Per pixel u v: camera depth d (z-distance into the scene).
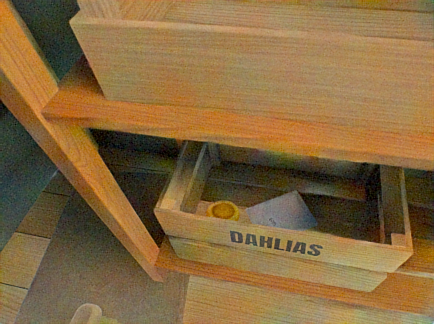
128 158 1.001
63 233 0.844
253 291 0.741
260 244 0.524
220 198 0.745
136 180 0.940
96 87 0.324
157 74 0.271
